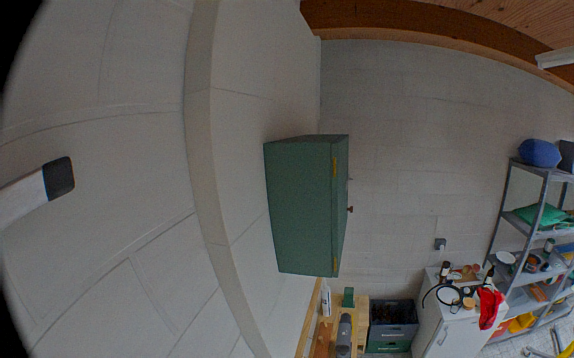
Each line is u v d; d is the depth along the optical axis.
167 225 0.228
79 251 0.079
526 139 1.128
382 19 0.667
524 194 1.343
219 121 0.266
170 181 0.234
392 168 1.387
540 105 1.100
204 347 0.256
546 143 1.007
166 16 0.146
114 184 0.136
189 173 0.276
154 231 0.202
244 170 0.355
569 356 0.677
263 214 0.443
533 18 0.419
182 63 0.215
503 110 1.173
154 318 0.169
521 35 0.582
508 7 0.440
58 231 0.054
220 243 0.308
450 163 1.339
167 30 0.161
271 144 0.422
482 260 1.559
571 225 1.015
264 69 0.384
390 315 1.666
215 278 0.335
